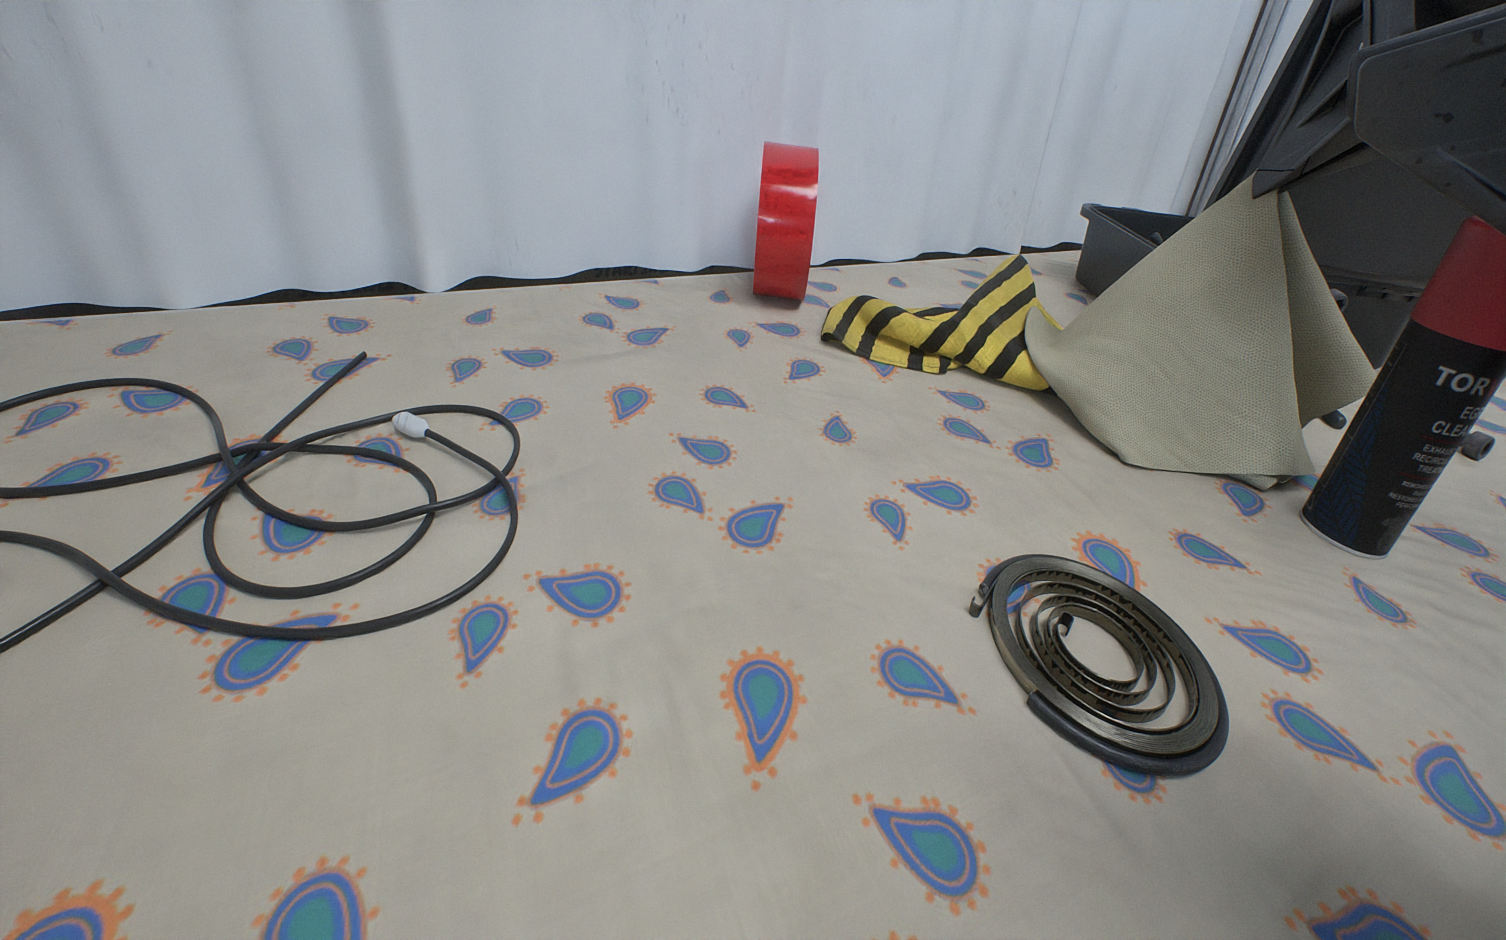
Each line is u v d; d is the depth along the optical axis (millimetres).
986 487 362
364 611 247
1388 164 438
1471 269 289
